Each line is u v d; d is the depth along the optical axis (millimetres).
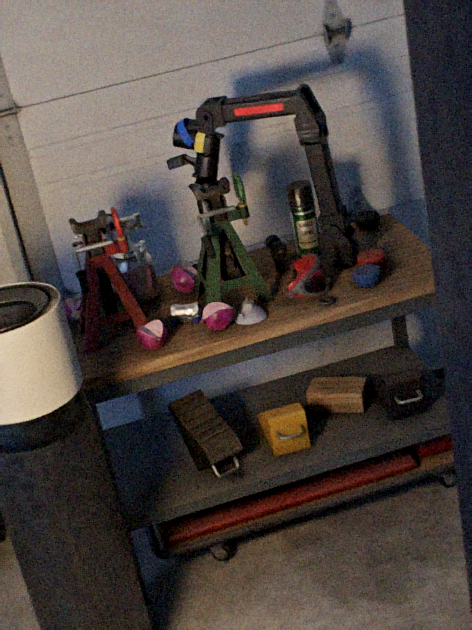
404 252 2859
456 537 2870
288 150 3116
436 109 603
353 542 2924
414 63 616
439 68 584
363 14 3017
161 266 3156
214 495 2775
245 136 3066
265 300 2746
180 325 2717
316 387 3012
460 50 552
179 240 3139
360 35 3038
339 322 2674
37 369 2184
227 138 3055
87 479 2329
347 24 3017
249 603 2787
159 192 3068
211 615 2773
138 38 2890
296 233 2893
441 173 622
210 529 2896
